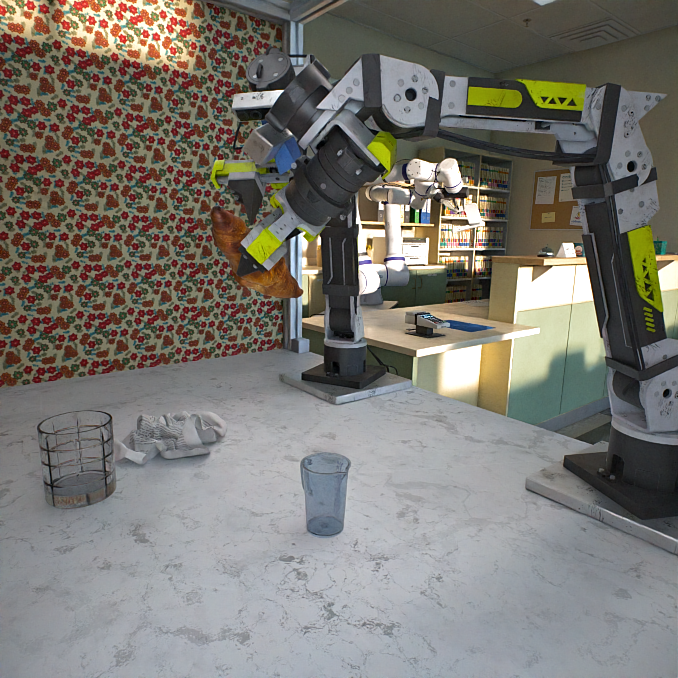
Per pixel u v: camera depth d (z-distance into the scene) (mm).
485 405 2848
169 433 760
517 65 5497
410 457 765
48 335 1098
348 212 541
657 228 4676
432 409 980
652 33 4535
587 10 4155
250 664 393
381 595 471
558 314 2930
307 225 544
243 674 384
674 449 596
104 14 1061
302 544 546
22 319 1063
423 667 393
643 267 558
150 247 1198
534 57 5257
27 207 1036
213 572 498
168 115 1173
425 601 464
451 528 581
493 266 2709
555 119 509
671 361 587
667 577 503
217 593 469
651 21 4341
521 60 5353
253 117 659
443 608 456
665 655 409
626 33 4578
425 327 2284
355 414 944
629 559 531
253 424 885
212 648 407
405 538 560
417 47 4981
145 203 1175
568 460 694
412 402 1019
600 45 4840
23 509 604
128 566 505
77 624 429
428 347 2052
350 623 436
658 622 444
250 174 679
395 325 2541
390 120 490
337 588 479
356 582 488
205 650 405
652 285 562
